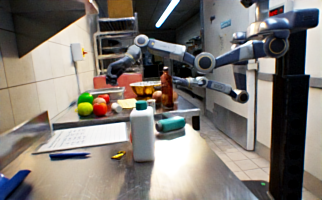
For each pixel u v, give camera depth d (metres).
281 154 1.097
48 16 0.741
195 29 7.201
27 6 0.666
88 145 0.678
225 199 0.382
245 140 2.385
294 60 0.994
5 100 0.651
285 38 0.800
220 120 3.061
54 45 1.119
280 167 1.114
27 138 0.706
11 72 0.697
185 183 0.441
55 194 0.432
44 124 0.847
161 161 0.546
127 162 0.553
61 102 1.156
